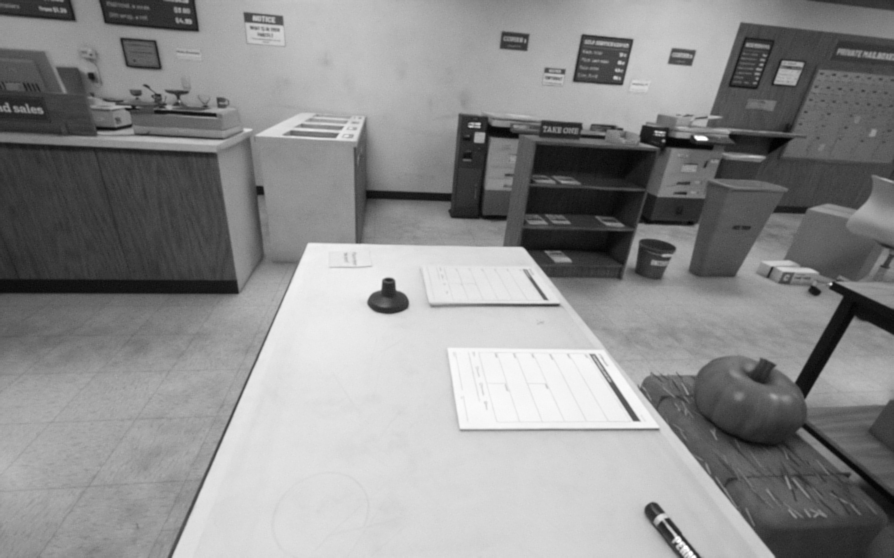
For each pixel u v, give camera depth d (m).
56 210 2.260
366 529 0.324
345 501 0.344
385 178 4.741
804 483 1.194
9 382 1.795
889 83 4.991
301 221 2.972
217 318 2.355
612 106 4.707
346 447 0.393
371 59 4.197
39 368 1.886
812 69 4.809
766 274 3.482
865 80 4.936
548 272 3.165
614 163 3.144
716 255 3.322
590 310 2.755
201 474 1.463
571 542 0.326
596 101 4.660
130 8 3.765
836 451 1.523
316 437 0.401
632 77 4.595
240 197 2.635
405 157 4.666
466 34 4.205
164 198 2.304
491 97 4.501
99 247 2.376
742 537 0.340
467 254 0.850
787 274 3.364
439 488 0.361
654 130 4.248
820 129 5.142
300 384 0.467
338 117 4.304
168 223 2.366
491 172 4.146
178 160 2.227
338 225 3.020
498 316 0.634
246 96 4.201
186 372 1.932
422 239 3.731
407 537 0.321
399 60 4.232
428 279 0.717
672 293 3.083
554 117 4.679
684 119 4.228
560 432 0.430
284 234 2.999
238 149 2.591
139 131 2.275
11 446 1.510
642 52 4.493
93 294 2.492
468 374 0.498
